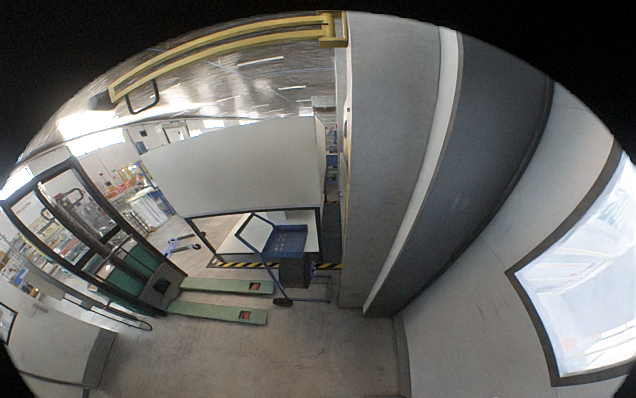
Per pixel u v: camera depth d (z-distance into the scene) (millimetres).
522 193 296
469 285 564
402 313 1243
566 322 1064
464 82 117
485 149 253
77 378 520
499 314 398
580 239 774
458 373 501
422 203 453
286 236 1145
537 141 171
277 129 726
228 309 1474
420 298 980
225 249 1892
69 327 698
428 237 560
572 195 157
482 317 470
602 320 613
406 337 1102
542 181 222
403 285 902
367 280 1080
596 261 986
